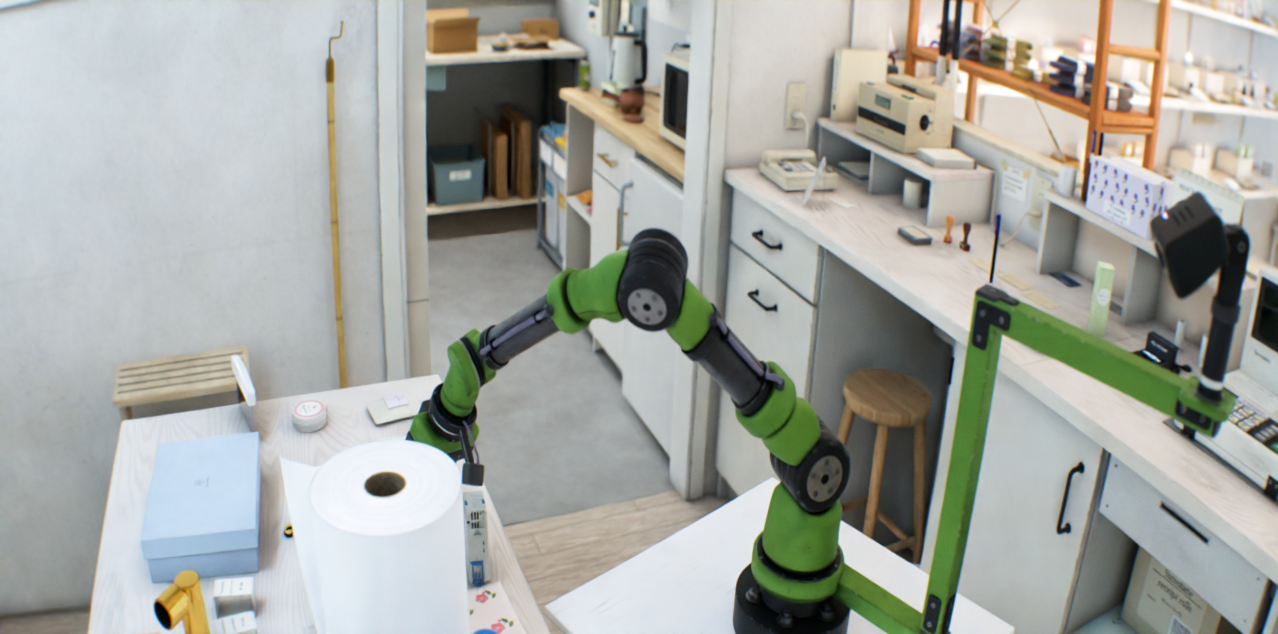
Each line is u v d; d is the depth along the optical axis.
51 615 2.281
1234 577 1.287
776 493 1.251
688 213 2.945
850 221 2.482
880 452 2.414
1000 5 3.856
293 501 1.134
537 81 5.727
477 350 1.200
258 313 2.373
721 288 2.980
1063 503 1.647
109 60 2.003
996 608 1.894
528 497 3.113
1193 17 4.494
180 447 1.394
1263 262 5.274
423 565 1.040
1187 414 0.806
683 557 1.418
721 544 1.451
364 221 2.435
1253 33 4.861
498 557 1.358
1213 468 1.427
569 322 1.109
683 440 3.124
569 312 1.107
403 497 1.073
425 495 1.081
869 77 2.912
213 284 2.294
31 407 2.131
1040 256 2.227
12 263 2.010
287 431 1.608
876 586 1.213
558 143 4.705
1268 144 5.292
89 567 2.325
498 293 4.594
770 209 2.616
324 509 1.037
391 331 2.544
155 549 1.187
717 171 2.838
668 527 3.018
